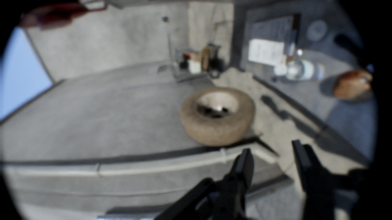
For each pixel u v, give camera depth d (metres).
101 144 1.451
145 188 1.007
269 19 0.428
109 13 3.859
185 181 1.060
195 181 1.055
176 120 1.803
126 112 2.052
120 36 4.546
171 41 5.101
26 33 3.138
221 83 2.449
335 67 0.231
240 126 1.133
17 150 1.274
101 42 4.501
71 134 1.620
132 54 5.151
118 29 4.346
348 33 0.172
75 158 1.249
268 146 1.257
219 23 1.922
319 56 0.272
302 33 0.306
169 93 2.554
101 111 2.139
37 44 3.621
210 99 1.763
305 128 0.773
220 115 1.740
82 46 4.372
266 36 0.478
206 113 1.810
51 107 2.536
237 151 1.176
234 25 1.529
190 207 0.067
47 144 1.426
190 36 4.812
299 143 0.071
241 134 1.224
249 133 1.503
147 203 0.901
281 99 1.003
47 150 1.327
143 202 0.906
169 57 5.556
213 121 1.238
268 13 0.425
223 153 1.162
